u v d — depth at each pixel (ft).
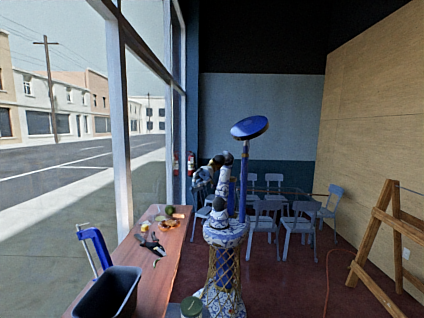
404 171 7.570
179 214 4.840
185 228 4.356
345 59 11.142
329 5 12.509
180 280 7.712
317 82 13.274
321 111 13.507
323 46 12.905
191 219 12.819
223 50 13.036
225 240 4.651
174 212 5.157
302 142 13.944
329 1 12.472
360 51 10.005
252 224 9.095
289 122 13.731
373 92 9.129
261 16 12.671
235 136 4.911
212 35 12.897
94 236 2.672
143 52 5.309
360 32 10.053
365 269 8.535
